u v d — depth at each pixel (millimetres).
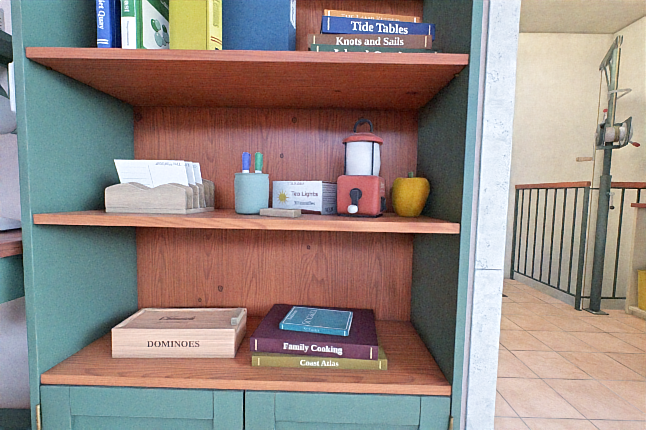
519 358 1540
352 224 535
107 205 616
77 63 543
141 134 814
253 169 817
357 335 633
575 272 3047
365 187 620
